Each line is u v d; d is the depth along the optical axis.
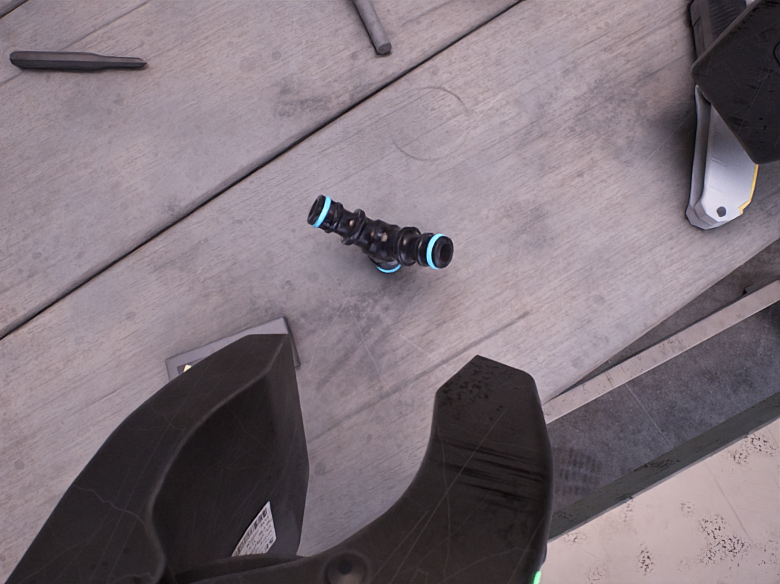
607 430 1.093
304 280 0.311
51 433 0.304
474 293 0.302
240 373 0.124
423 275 0.306
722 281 1.135
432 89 0.329
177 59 0.347
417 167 0.320
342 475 0.288
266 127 0.332
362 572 0.075
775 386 1.085
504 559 0.078
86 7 0.361
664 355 0.980
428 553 0.079
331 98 0.333
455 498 0.088
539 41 0.331
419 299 0.304
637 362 0.981
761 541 0.313
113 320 0.315
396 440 0.289
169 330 0.311
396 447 0.289
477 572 0.076
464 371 0.128
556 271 0.301
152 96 0.343
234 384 0.119
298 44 0.343
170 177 0.331
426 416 0.291
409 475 0.285
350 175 0.322
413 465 0.286
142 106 0.342
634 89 0.320
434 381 0.294
